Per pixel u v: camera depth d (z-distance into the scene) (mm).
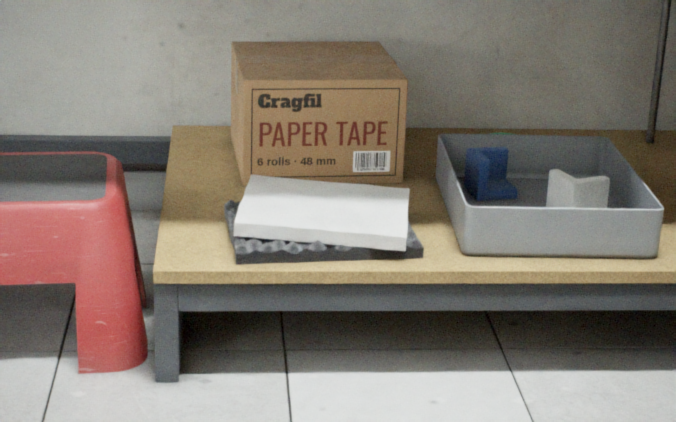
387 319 1891
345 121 1919
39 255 1660
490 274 1665
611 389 1714
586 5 2218
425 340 1830
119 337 1703
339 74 1922
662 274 1685
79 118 2215
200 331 1832
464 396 1682
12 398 1635
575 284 1685
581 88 2270
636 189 1821
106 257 1677
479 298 1681
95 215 1661
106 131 2227
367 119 1923
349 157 1940
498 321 1898
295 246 1663
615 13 2227
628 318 1924
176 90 2212
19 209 1646
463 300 1680
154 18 2166
